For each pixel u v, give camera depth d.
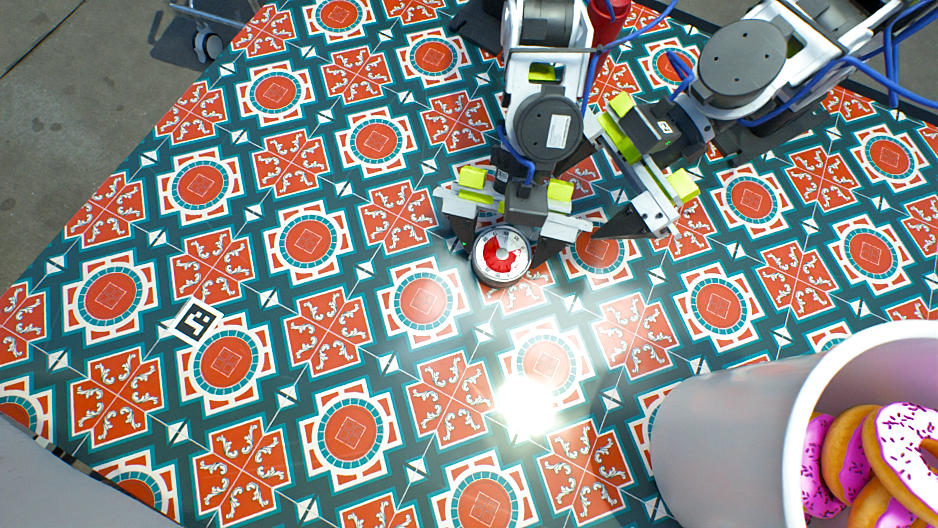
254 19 0.700
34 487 0.422
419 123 0.651
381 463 0.500
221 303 0.551
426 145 0.640
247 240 0.580
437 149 0.638
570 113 0.364
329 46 0.690
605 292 0.579
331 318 0.551
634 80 0.696
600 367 0.547
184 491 0.482
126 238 0.573
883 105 0.703
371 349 0.541
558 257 0.592
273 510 0.480
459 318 0.559
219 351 0.532
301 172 0.616
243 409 0.512
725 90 0.336
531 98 0.386
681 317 0.573
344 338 0.544
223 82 0.659
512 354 0.547
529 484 0.500
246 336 0.539
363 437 0.508
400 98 0.664
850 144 0.675
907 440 0.341
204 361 0.527
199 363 0.526
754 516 0.317
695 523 0.426
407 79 0.676
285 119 0.643
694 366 0.553
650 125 0.365
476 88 0.677
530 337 0.555
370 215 0.599
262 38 0.689
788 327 0.575
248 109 0.645
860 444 0.380
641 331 0.564
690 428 0.433
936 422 0.354
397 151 0.634
